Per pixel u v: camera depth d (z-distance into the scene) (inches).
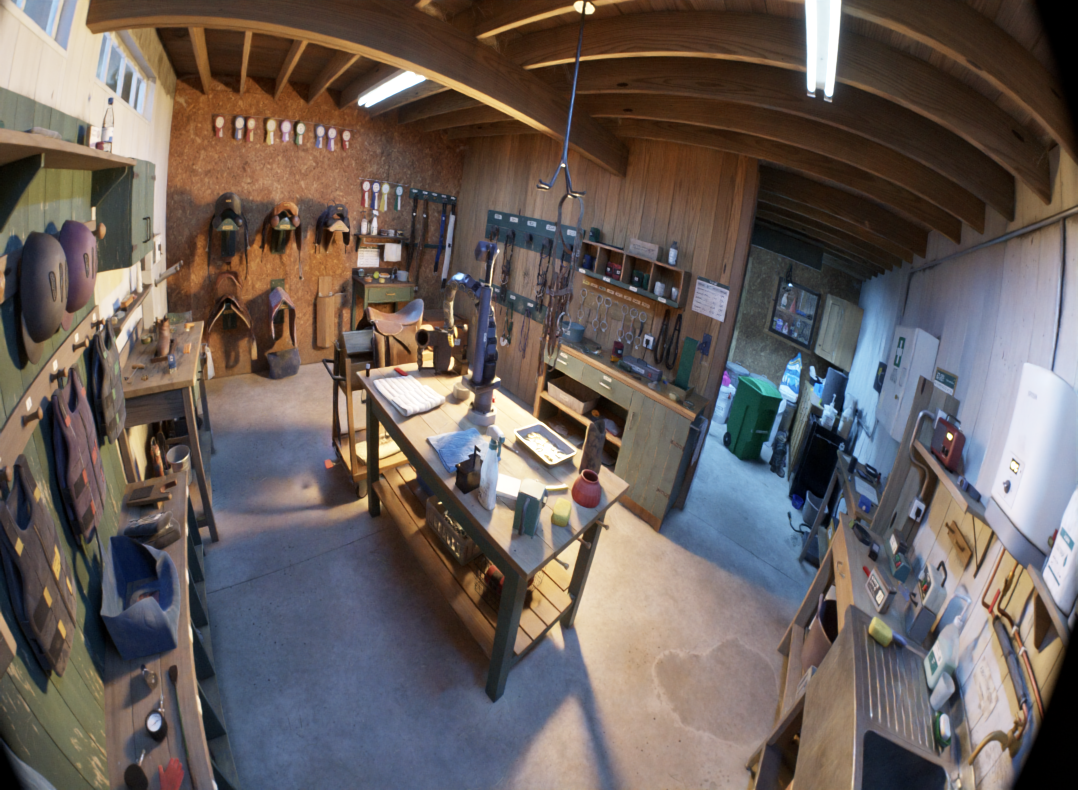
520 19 53.88
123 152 38.20
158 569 30.69
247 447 92.48
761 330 199.51
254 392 119.32
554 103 85.27
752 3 36.02
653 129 97.62
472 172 181.37
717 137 83.66
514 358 170.36
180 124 80.27
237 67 84.94
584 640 68.78
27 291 9.07
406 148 159.32
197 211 96.33
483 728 49.72
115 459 36.50
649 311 118.75
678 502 116.18
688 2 43.76
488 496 49.52
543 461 62.65
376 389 73.83
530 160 151.88
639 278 117.28
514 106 76.45
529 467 61.74
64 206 17.39
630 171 118.54
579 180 134.75
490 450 48.73
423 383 81.48
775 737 38.10
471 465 53.44
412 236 173.23
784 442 151.41
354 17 45.41
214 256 106.76
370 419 79.25
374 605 65.49
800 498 124.72
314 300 146.82
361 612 63.07
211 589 51.45
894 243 73.49
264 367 135.34
